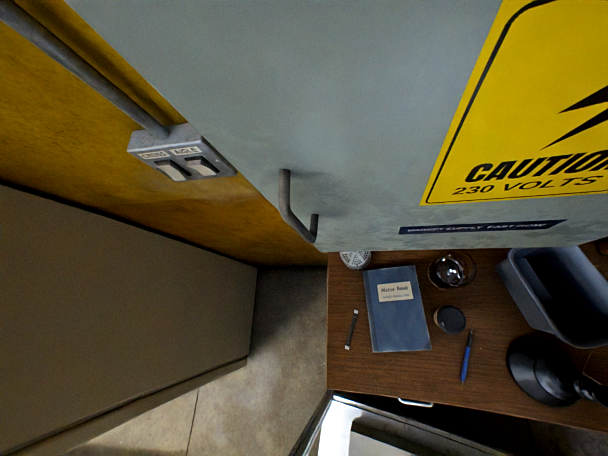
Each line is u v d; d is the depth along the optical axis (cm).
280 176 21.2
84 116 37.2
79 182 57.7
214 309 122.4
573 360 59.7
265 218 76.9
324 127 16.3
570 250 55.5
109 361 75.5
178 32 11.0
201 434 148.1
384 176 22.1
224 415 148.2
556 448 112.7
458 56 11.6
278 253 127.4
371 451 106.3
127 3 10.2
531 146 17.6
